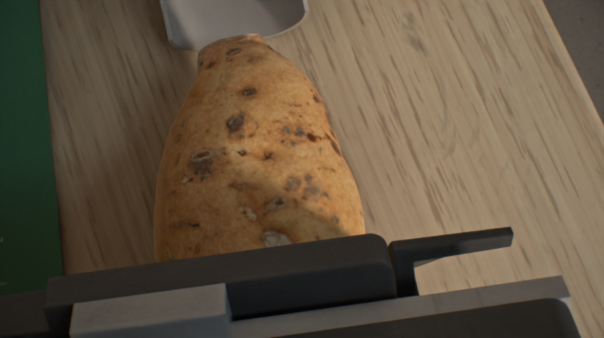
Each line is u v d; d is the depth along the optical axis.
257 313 0.157
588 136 0.296
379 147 0.295
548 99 0.299
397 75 0.301
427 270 0.285
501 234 0.162
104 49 0.301
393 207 0.290
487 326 0.145
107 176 0.291
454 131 0.296
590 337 0.281
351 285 0.155
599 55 1.167
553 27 0.306
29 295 0.163
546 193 0.292
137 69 0.300
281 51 0.302
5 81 0.295
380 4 0.306
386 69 0.301
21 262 0.281
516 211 0.290
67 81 0.299
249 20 0.303
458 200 0.291
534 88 0.300
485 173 0.293
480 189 0.292
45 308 0.153
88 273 0.158
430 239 0.163
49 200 0.286
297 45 0.303
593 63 1.165
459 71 0.301
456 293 0.152
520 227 0.289
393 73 0.301
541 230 0.289
